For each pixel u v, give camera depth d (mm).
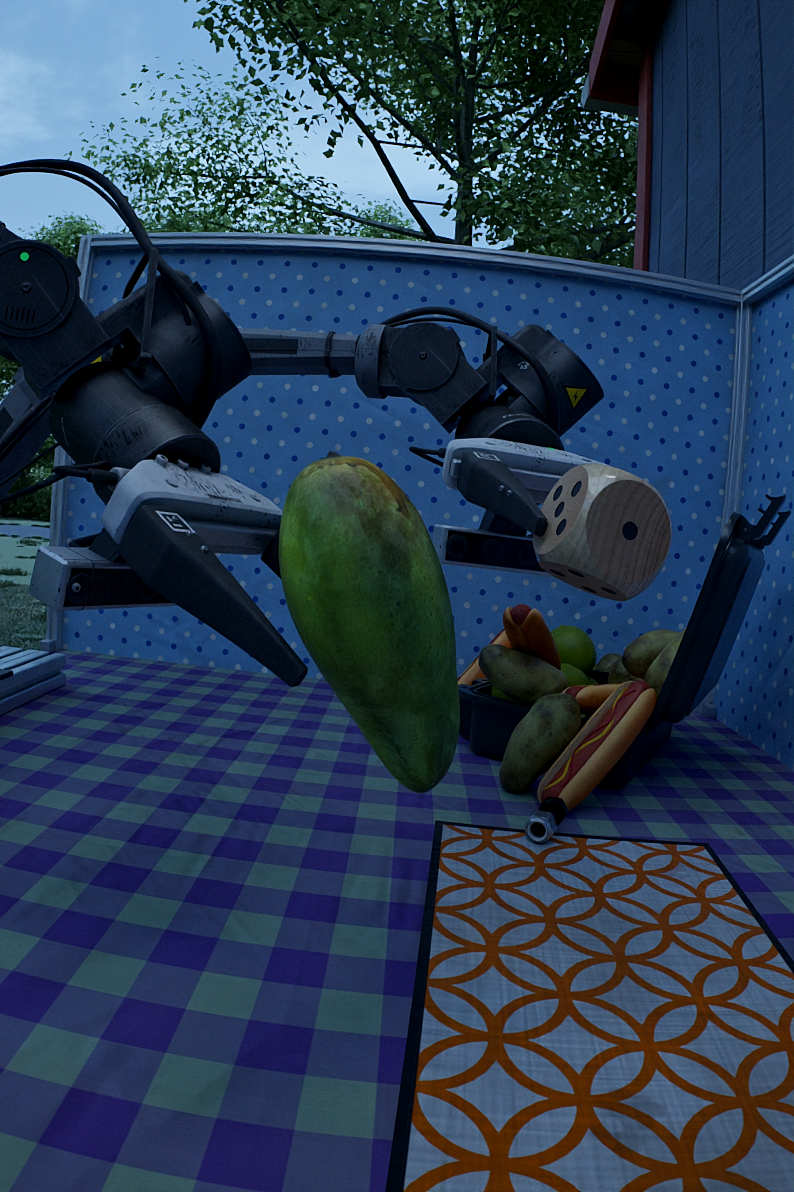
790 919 409
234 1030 284
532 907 417
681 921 404
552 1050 284
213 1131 223
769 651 832
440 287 942
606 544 291
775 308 845
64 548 319
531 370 460
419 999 318
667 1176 208
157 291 331
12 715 676
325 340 488
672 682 598
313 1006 309
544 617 996
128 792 534
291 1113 238
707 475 966
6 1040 247
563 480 321
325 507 236
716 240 1219
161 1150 209
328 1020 300
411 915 405
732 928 394
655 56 1576
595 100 1839
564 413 461
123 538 260
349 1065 271
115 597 334
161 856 439
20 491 548
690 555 981
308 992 320
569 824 563
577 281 936
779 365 837
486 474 354
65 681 818
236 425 970
